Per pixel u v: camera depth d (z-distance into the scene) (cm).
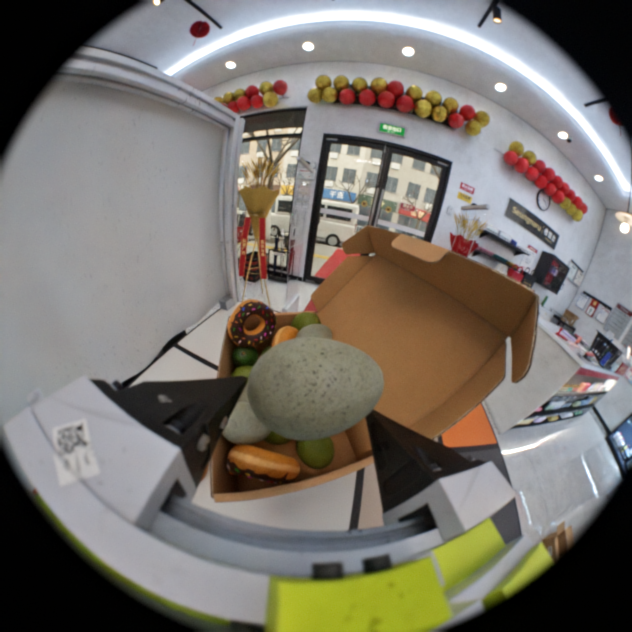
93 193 9.6
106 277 16.1
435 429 11.3
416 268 23.7
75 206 7.5
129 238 19.6
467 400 10.9
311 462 17.1
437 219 179.9
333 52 80.8
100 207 11.7
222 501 8.0
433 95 86.3
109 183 11.7
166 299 32.5
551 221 108.8
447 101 86.0
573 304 128.2
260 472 12.3
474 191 145.1
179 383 5.1
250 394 7.0
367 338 25.8
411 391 17.1
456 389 13.6
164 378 26.0
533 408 53.1
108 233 14.7
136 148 13.2
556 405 50.9
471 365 13.7
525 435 62.5
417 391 16.6
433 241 194.5
